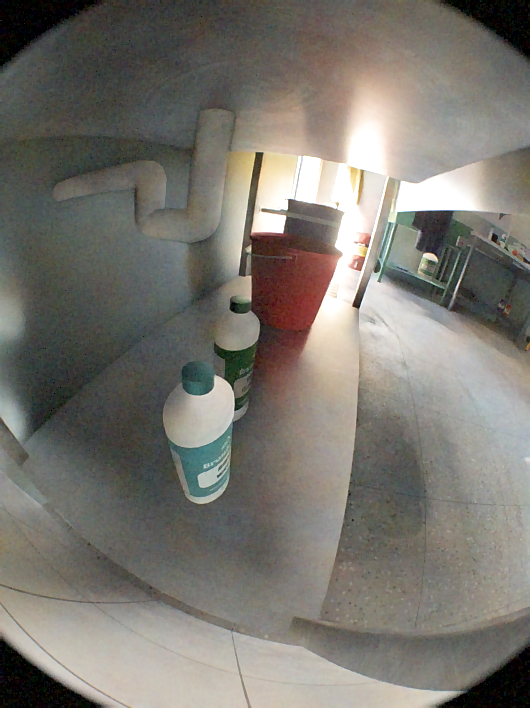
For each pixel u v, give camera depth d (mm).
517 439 716
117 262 454
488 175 140
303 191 2226
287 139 239
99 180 203
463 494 522
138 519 260
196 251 747
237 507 311
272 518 304
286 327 742
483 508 467
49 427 326
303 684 59
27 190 182
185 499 305
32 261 253
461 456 649
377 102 89
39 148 155
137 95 93
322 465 391
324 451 416
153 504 286
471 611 192
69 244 316
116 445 347
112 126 150
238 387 391
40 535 157
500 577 243
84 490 265
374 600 301
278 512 313
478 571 294
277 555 257
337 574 364
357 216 2427
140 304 581
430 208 336
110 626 72
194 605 178
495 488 522
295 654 161
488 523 418
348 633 83
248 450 397
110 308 481
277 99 119
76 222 310
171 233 222
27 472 239
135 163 192
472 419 813
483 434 741
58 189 224
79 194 229
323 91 94
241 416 449
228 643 159
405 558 383
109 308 478
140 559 212
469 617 177
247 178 862
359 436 700
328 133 184
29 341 291
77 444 323
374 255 866
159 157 417
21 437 286
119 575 281
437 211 439
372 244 846
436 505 502
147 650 63
